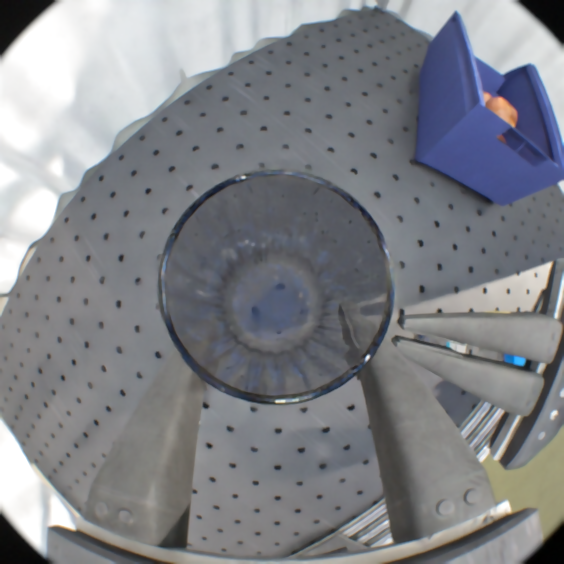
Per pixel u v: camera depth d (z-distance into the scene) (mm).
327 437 367
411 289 384
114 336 360
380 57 412
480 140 262
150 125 381
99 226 368
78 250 364
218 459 357
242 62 396
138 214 372
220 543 343
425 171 398
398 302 382
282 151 387
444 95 293
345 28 415
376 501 369
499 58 330
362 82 404
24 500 232
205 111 387
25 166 244
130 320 363
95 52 199
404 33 425
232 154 384
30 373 344
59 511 288
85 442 344
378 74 408
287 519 354
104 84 263
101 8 138
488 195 371
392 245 387
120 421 352
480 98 200
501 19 230
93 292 362
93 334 358
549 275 114
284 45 403
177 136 382
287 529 352
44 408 342
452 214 396
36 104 181
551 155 238
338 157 391
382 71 409
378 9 416
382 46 415
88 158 347
